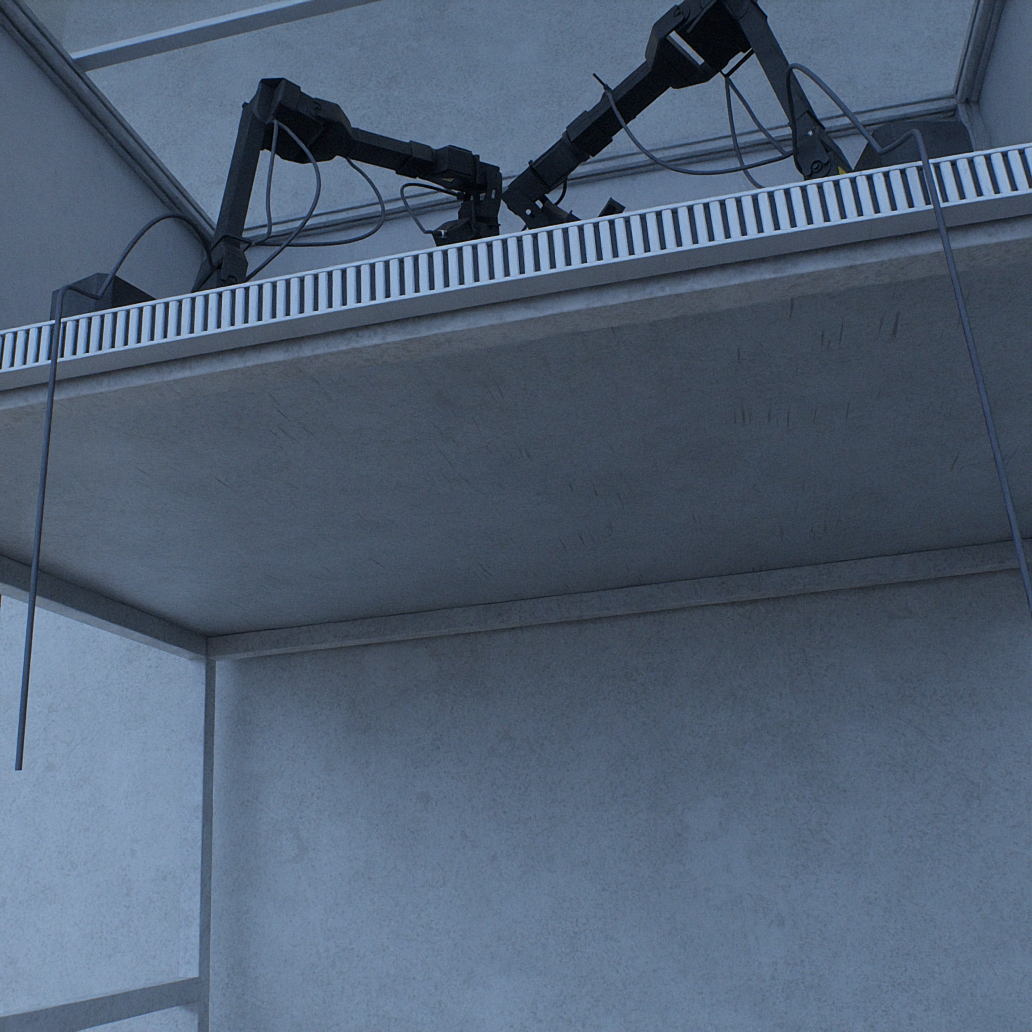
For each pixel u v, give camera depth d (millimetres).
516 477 1322
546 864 1849
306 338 901
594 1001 1761
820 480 1410
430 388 1065
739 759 1832
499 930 1832
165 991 1714
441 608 1936
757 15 1148
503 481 1332
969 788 1735
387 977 1848
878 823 1750
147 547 1483
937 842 1721
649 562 1737
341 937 1888
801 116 1075
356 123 2472
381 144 1388
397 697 2006
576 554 1663
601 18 2410
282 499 1338
